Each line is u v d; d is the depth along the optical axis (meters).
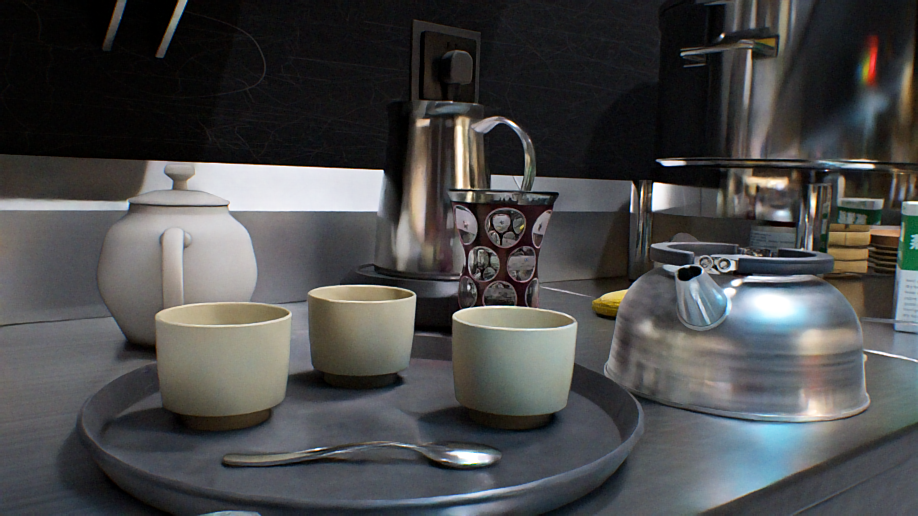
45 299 0.664
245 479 0.331
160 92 0.750
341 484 0.329
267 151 0.826
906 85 0.851
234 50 0.792
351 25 0.874
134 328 0.576
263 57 0.813
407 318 0.483
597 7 1.125
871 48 0.839
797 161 0.866
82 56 0.704
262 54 0.812
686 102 0.956
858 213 0.853
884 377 0.573
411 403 0.451
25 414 0.418
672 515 0.319
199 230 0.574
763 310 0.463
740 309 0.466
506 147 1.042
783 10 0.857
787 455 0.396
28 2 0.673
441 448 0.356
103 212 0.686
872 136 0.850
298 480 0.332
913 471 0.470
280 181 0.816
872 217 0.855
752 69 0.880
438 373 0.523
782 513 0.361
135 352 0.568
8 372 0.502
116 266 0.562
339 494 0.319
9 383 0.476
